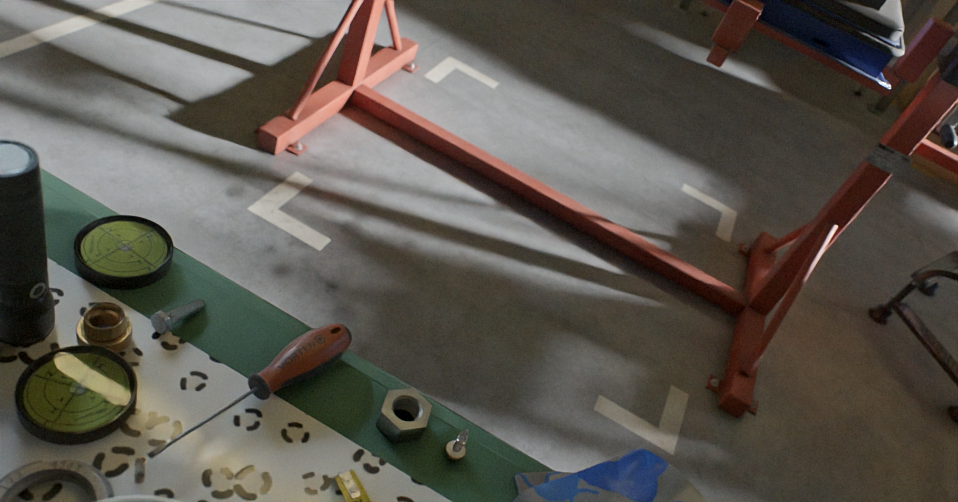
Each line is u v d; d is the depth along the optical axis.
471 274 1.888
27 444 0.398
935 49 1.583
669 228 2.349
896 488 1.852
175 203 1.723
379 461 0.461
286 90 2.187
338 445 0.459
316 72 1.984
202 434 0.435
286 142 1.979
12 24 1.983
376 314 1.687
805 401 1.972
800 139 3.191
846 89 3.846
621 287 2.055
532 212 2.165
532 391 1.680
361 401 0.489
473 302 1.819
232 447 0.435
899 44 1.301
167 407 0.439
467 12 2.980
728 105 3.191
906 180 3.260
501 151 2.340
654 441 1.695
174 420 0.435
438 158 2.200
